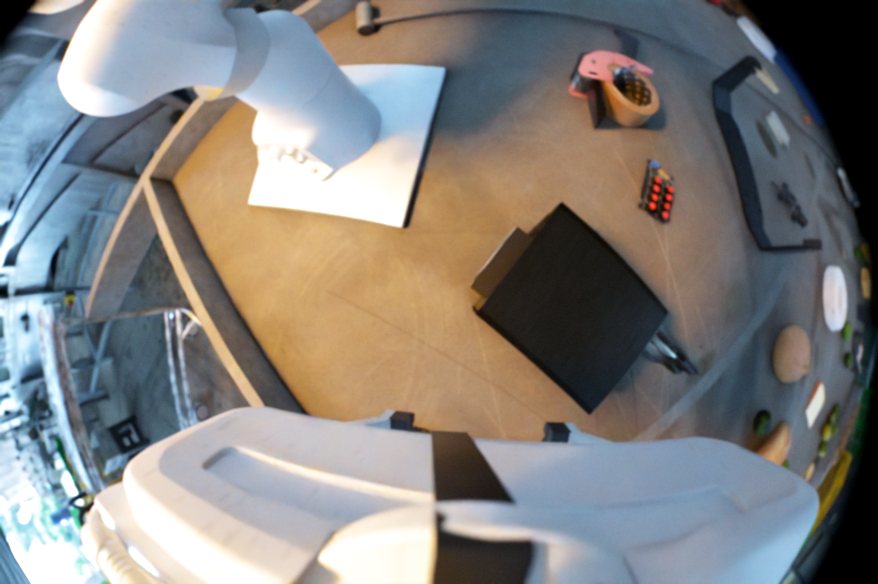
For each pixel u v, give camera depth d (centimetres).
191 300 43.1
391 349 42.5
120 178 83.7
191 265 44.6
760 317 23.2
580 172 31.3
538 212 34.1
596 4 20.1
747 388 25.7
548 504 5.0
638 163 28.0
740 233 22.9
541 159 32.5
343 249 42.0
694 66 16.5
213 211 47.4
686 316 29.6
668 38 16.5
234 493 5.1
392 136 35.8
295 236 43.6
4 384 73.1
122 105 10.1
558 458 7.0
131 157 82.5
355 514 5.3
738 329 25.8
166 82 11.7
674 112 22.9
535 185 33.5
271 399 44.0
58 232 72.9
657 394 32.6
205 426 8.4
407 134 35.3
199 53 11.2
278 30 14.5
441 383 41.4
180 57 10.3
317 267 43.5
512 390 38.9
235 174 45.0
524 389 38.4
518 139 32.8
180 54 10.1
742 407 26.4
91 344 169.4
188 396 120.0
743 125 15.5
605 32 22.4
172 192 49.2
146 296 157.4
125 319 170.7
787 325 19.6
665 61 19.6
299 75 20.0
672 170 26.1
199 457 6.4
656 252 29.9
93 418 236.3
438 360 41.0
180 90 83.2
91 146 60.8
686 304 29.3
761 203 18.8
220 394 147.8
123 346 177.2
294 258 44.3
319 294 44.1
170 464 5.6
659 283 30.4
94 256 181.3
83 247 190.4
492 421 40.3
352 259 41.8
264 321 47.6
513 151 33.4
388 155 36.5
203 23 9.1
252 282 47.1
